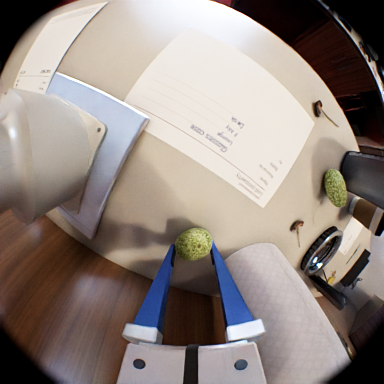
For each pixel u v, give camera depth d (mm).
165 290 94
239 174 143
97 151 116
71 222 148
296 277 111
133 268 191
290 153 134
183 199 151
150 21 70
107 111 105
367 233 234
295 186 150
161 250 177
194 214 158
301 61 85
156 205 153
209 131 127
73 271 125
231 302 74
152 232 166
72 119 84
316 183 149
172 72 103
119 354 65
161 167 139
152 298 82
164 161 137
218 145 132
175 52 93
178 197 151
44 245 117
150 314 67
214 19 71
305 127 121
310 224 174
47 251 115
